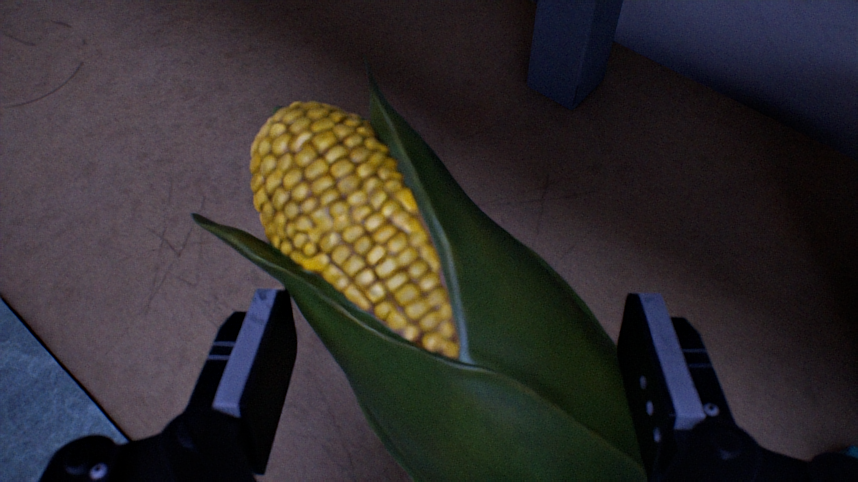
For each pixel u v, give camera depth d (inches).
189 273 11.81
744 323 10.91
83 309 11.49
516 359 5.72
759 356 10.59
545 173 12.75
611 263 11.62
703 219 12.05
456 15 15.34
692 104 13.58
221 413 5.15
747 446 4.62
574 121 13.44
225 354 5.74
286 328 6.26
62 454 4.73
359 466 9.88
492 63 14.44
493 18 15.24
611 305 11.17
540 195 12.47
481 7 15.47
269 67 14.62
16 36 15.50
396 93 14.05
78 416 10.32
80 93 14.39
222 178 12.96
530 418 5.59
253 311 5.94
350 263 5.84
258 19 15.52
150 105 14.11
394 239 5.82
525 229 12.06
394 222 5.89
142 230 12.35
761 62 13.57
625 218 12.12
